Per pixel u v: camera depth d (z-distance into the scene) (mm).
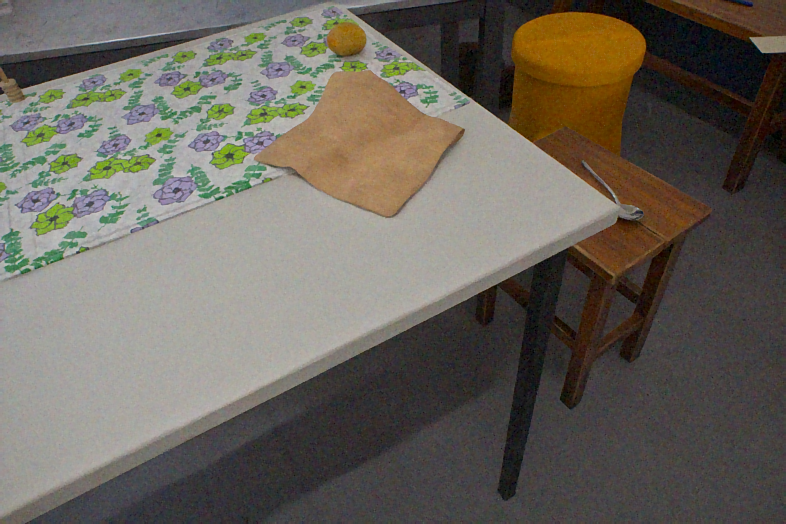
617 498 1057
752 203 1599
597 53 1456
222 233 545
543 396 1217
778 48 1345
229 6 1041
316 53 797
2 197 606
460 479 1103
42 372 443
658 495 1056
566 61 1436
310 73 756
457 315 1388
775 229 1521
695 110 1945
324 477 1123
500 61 1127
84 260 531
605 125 1561
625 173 1024
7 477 384
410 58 772
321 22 870
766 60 1731
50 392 430
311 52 800
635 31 1529
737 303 1356
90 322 476
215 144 650
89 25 1022
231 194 585
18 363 451
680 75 1774
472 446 1149
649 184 998
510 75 2115
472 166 593
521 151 606
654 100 2006
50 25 1033
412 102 686
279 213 560
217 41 848
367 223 541
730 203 1605
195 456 1172
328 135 644
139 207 578
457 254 504
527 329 696
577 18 1609
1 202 600
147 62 814
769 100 1465
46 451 395
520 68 1521
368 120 626
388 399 1237
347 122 635
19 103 751
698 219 931
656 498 1053
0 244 551
